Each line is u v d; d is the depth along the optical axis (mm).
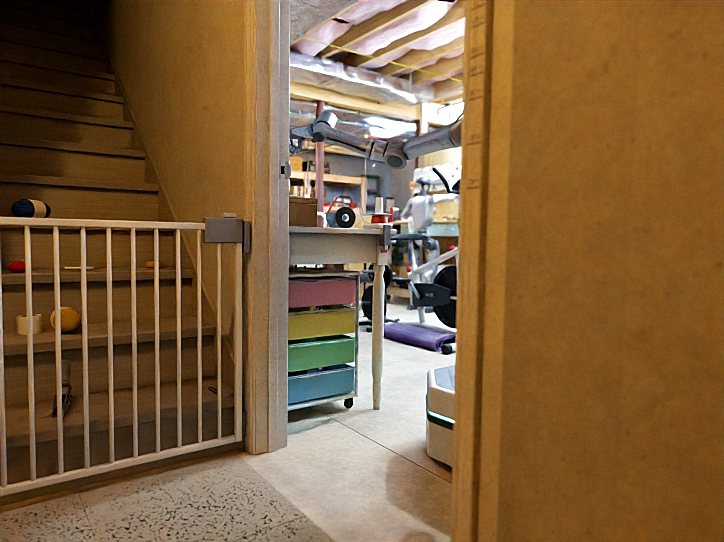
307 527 1248
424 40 4448
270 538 1200
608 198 700
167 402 1595
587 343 730
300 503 1370
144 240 2219
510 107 827
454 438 934
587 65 720
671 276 638
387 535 1229
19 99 2761
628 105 676
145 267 2179
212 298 1964
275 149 1635
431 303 3521
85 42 3589
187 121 2157
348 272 2070
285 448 1725
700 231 611
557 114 760
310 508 1346
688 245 621
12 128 2543
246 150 1636
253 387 1657
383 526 1267
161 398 1633
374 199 10228
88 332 1715
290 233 1837
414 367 2843
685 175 622
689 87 616
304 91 5297
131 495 1388
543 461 793
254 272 1635
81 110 2935
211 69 1914
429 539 1215
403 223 5600
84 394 1384
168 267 2203
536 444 803
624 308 686
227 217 1589
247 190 1641
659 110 645
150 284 2002
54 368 1606
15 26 3349
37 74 3013
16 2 3756
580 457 743
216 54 1870
